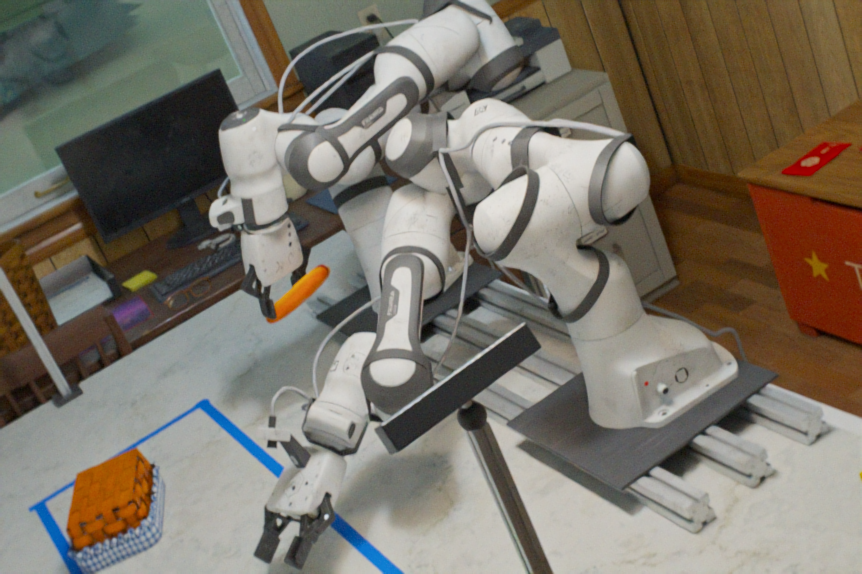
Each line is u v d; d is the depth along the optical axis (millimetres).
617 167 1726
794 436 1734
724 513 1660
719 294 3812
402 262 1932
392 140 1988
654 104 4734
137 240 3808
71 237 3708
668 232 4310
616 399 1820
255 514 2095
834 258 3138
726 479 1720
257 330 2775
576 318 1781
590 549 1696
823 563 1516
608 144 1750
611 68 4433
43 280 3664
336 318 2554
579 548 1706
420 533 1872
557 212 1709
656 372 1808
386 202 2417
